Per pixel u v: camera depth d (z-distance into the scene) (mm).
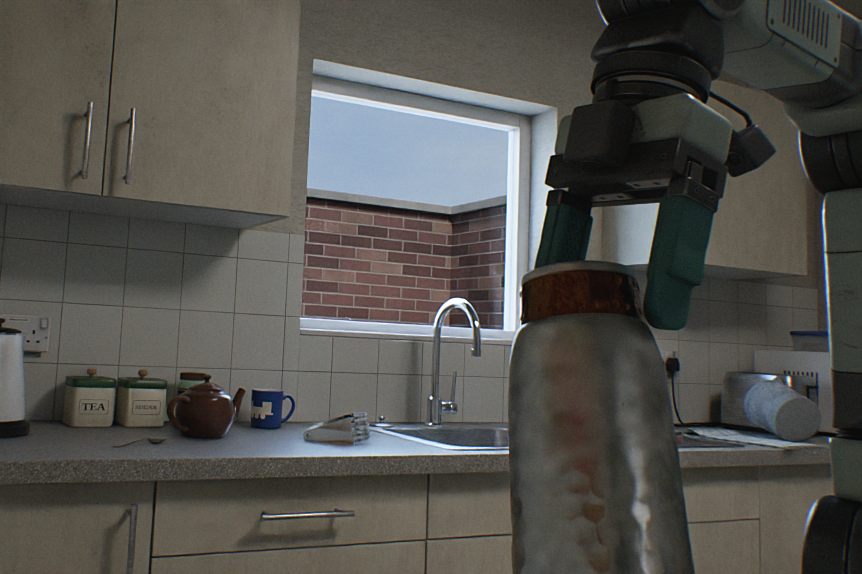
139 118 1884
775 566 2238
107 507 1526
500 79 2712
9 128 1765
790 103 676
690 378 2952
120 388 2055
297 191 2378
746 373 2770
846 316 705
